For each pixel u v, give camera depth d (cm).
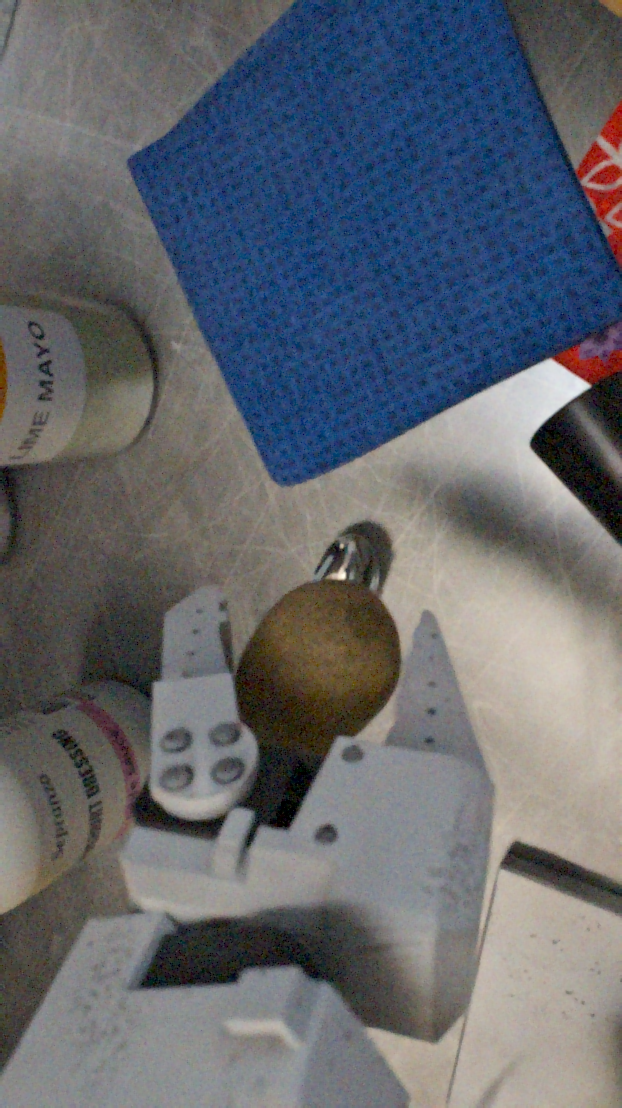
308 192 34.2
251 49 34.8
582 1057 34.3
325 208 34.0
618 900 33.6
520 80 30.1
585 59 30.5
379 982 15.7
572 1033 34.4
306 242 34.5
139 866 16.5
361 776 17.3
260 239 35.4
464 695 35.7
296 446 35.8
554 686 34.0
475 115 31.0
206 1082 12.7
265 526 38.7
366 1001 16.1
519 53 30.0
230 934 15.3
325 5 33.2
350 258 33.8
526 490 33.4
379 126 32.6
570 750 34.1
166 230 36.7
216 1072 12.7
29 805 34.3
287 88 34.0
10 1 40.2
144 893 16.3
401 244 32.8
